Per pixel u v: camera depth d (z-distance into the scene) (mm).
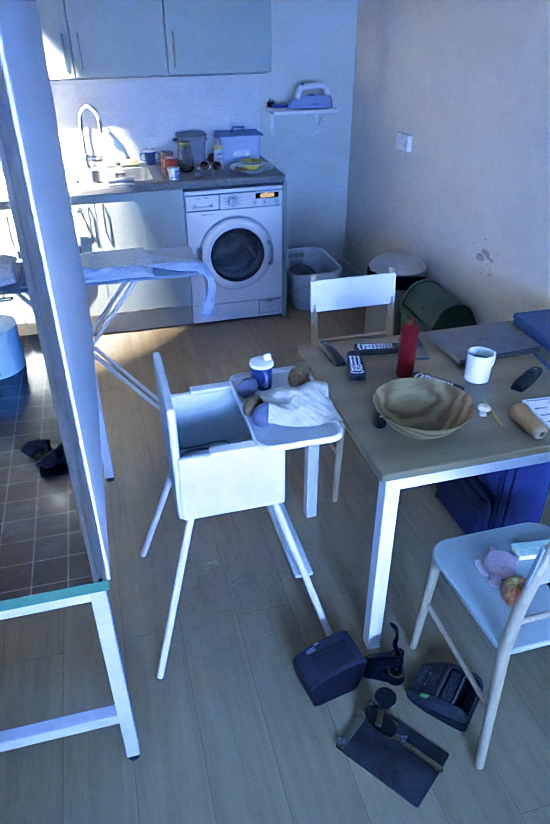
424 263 3588
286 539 1955
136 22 3417
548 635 1575
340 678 1884
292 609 2215
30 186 949
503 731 1840
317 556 2425
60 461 1717
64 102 3796
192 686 1969
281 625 2159
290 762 1770
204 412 2038
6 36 916
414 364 2149
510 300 2863
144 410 3302
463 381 2051
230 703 1920
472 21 2836
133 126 3958
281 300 4223
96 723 1652
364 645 2089
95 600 1428
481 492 2276
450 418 1824
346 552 2442
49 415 1950
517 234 2747
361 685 1967
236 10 3507
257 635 2125
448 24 3019
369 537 2509
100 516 1372
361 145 4185
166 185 3618
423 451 1735
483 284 3052
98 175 3920
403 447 1751
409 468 1673
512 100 2650
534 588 1385
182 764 1768
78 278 1951
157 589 2295
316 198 4501
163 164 3826
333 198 4532
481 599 1672
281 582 2318
